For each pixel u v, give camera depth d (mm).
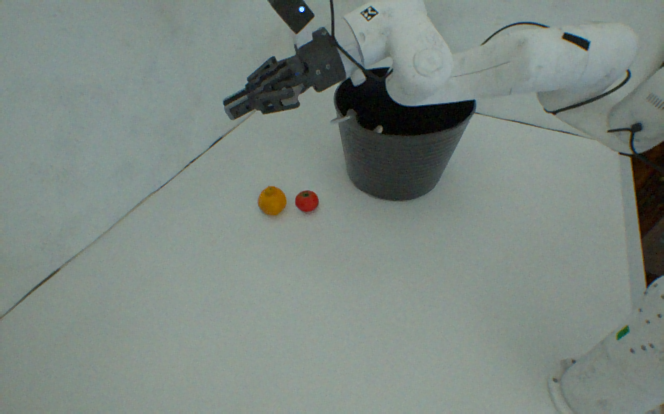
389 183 868
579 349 654
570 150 1072
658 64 929
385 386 614
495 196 938
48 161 704
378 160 816
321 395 605
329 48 472
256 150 1093
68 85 698
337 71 488
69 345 672
